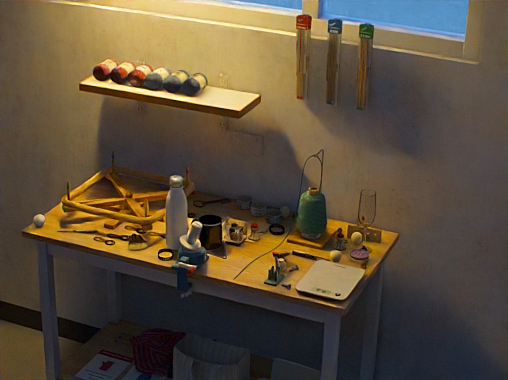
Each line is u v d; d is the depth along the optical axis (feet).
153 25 12.745
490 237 12.086
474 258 12.275
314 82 12.198
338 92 12.101
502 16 11.001
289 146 12.669
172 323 14.500
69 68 13.493
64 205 12.362
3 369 14.662
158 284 14.324
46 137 14.091
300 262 11.772
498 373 12.759
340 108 12.199
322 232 12.129
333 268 11.545
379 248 12.116
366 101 11.953
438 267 12.514
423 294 12.743
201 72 12.743
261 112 12.635
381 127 12.088
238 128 12.851
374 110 12.038
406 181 12.234
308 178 12.740
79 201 13.013
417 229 12.425
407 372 13.284
